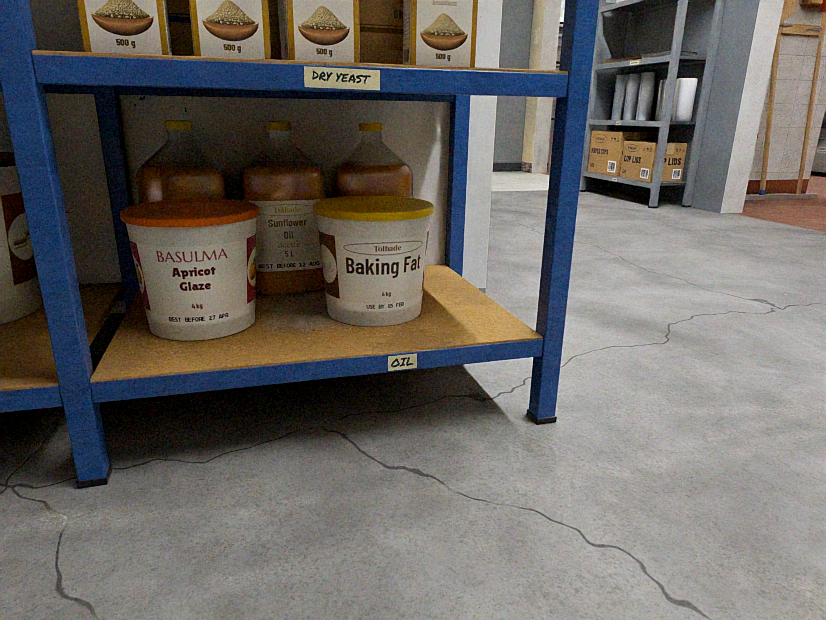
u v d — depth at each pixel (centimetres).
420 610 61.7
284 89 72.2
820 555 70.4
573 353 129.1
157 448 90.4
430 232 136.7
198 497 79.1
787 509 78.6
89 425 78.2
